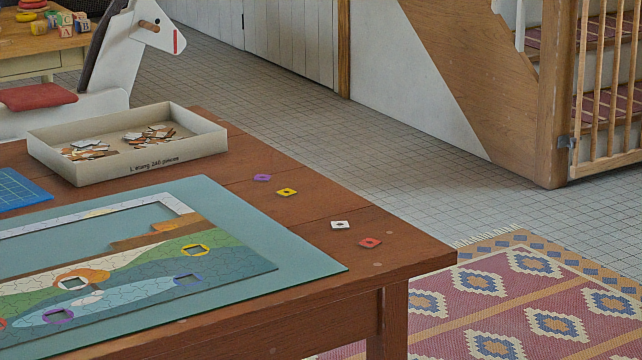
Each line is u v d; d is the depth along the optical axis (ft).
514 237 11.617
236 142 7.253
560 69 12.311
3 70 12.797
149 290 5.381
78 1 20.006
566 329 9.896
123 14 10.961
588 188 12.804
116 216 6.195
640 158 13.209
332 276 5.529
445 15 13.724
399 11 14.493
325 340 5.774
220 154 7.062
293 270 5.571
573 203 12.427
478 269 10.971
